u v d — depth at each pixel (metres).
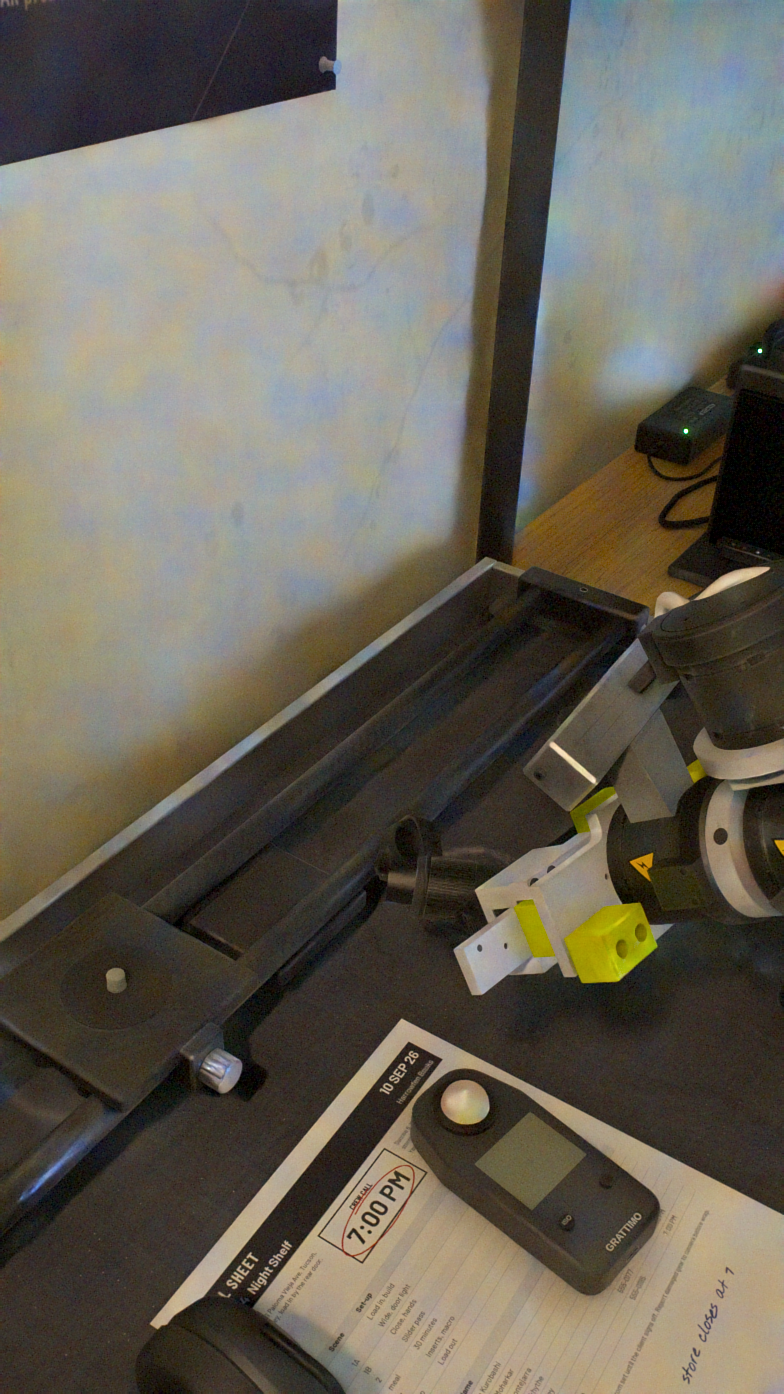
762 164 1.455
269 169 0.781
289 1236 0.642
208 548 0.863
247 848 0.783
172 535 0.827
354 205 0.862
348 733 0.972
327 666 1.050
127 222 0.701
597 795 0.594
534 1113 0.680
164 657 0.866
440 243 0.965
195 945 0.694
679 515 1.243
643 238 1.262
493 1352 0.599
